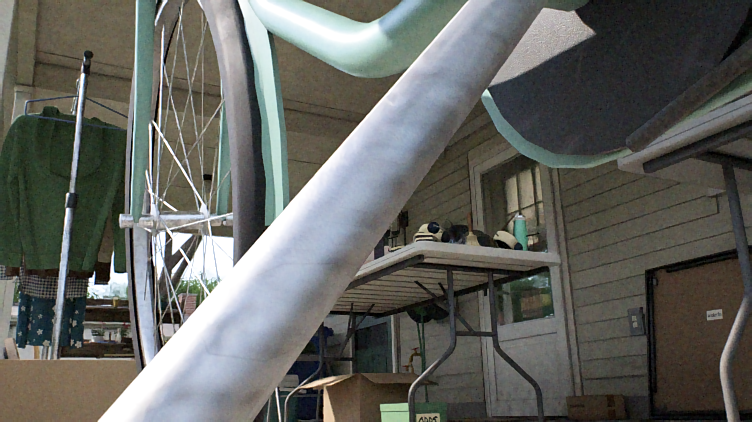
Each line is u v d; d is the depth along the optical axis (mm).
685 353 3550
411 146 102
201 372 72
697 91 253
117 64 4638
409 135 103
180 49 4472
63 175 2986
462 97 114
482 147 5576
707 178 1898
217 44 609
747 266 1631
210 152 6246
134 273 1061
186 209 7956
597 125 298
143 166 785
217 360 73
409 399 2671
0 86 1781
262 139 550
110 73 4757
